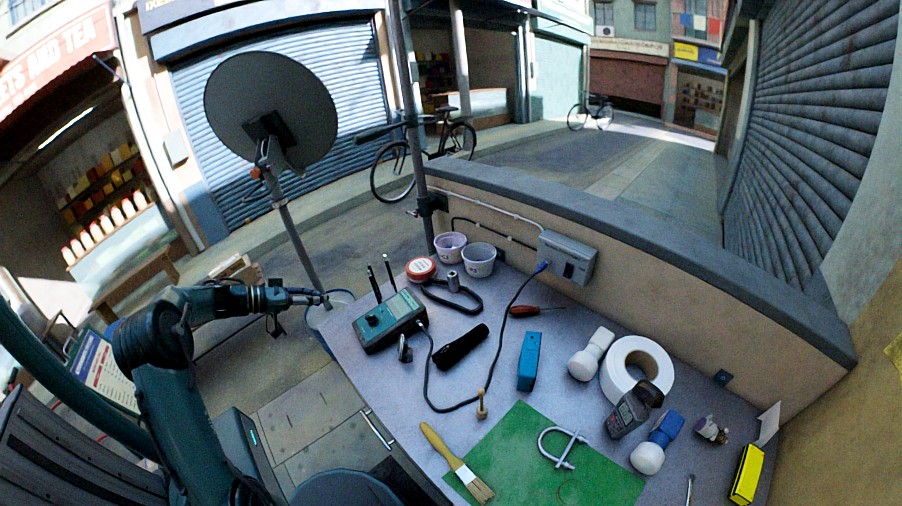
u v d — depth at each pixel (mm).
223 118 765
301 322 1798
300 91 777
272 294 475
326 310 1385
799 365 227
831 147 285
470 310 671
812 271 398
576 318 625
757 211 1122
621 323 587
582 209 553
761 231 987
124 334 162
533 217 656
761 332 296
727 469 261
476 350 594
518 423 451
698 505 239
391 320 621
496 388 516
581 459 375
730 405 353
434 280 769
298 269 2330
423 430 451
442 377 550
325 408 1278
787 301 258
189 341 242
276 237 2690
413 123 708
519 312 640
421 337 639
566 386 495
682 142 5619
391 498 741
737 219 1639
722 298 355
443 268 832
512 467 388
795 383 236
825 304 251
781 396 266
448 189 856
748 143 1603
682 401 403
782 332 256
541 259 643
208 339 1713
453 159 912
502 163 3963
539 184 674
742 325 330
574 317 628
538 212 636
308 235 2835
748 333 322
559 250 587
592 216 528
